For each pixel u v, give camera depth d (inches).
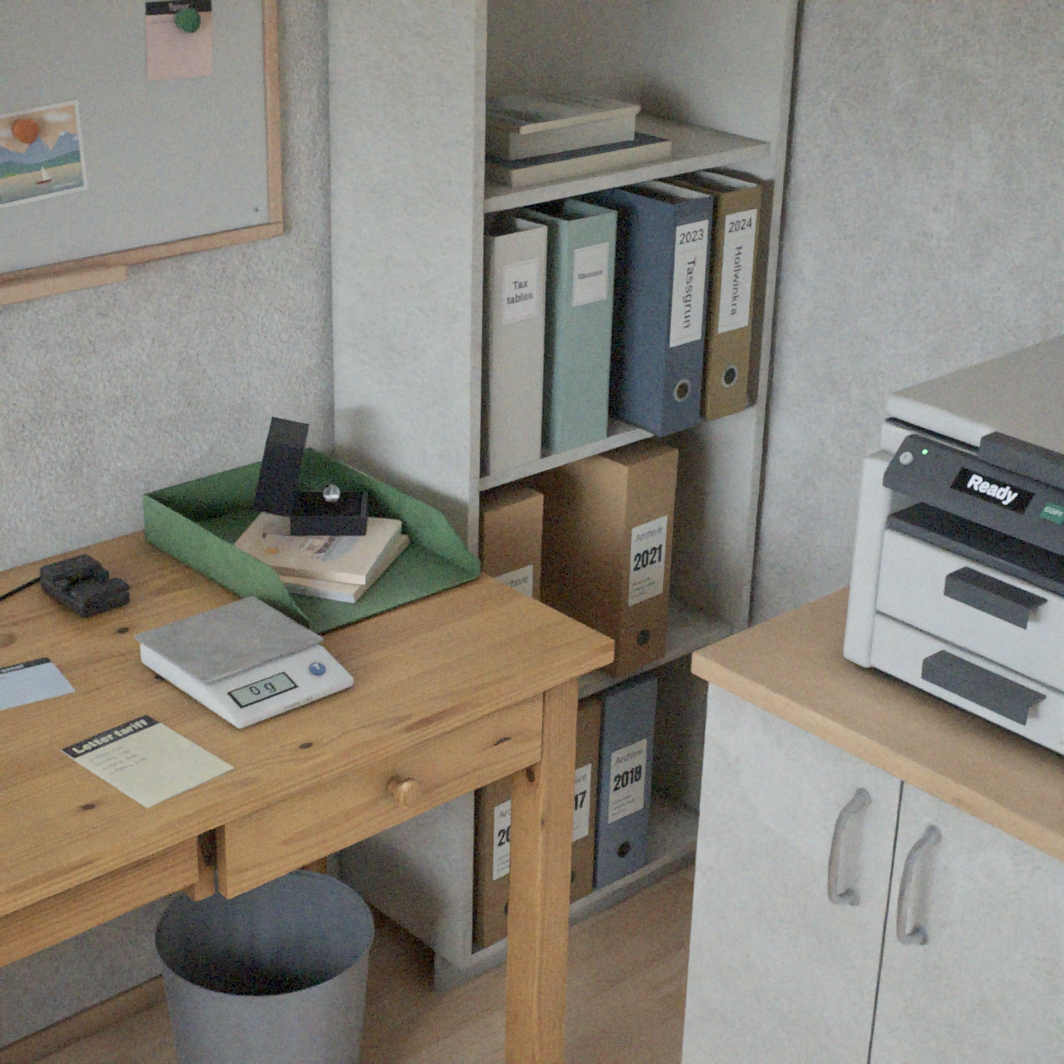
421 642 85.91
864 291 103.27
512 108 96.76
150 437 95.87
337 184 96.90
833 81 101.21
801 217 105.22
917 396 80.28
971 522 80.48
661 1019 108.00
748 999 90.52
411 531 95.01
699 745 119.83
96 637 85.54
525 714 85.63
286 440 91.77
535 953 91.91
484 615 88.51
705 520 114.23
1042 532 74.44
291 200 97.03
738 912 89.45
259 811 76.55
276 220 95.93
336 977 91.10
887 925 82.39
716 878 90.00
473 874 106.61
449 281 92.18
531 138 94.42
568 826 90.33
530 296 94.53
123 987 106.47
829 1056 87.30
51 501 93.17
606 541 105.62
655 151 98.37
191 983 90.35
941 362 100.65
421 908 108.57
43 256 88.08
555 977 93.47
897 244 100.82
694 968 92.94
